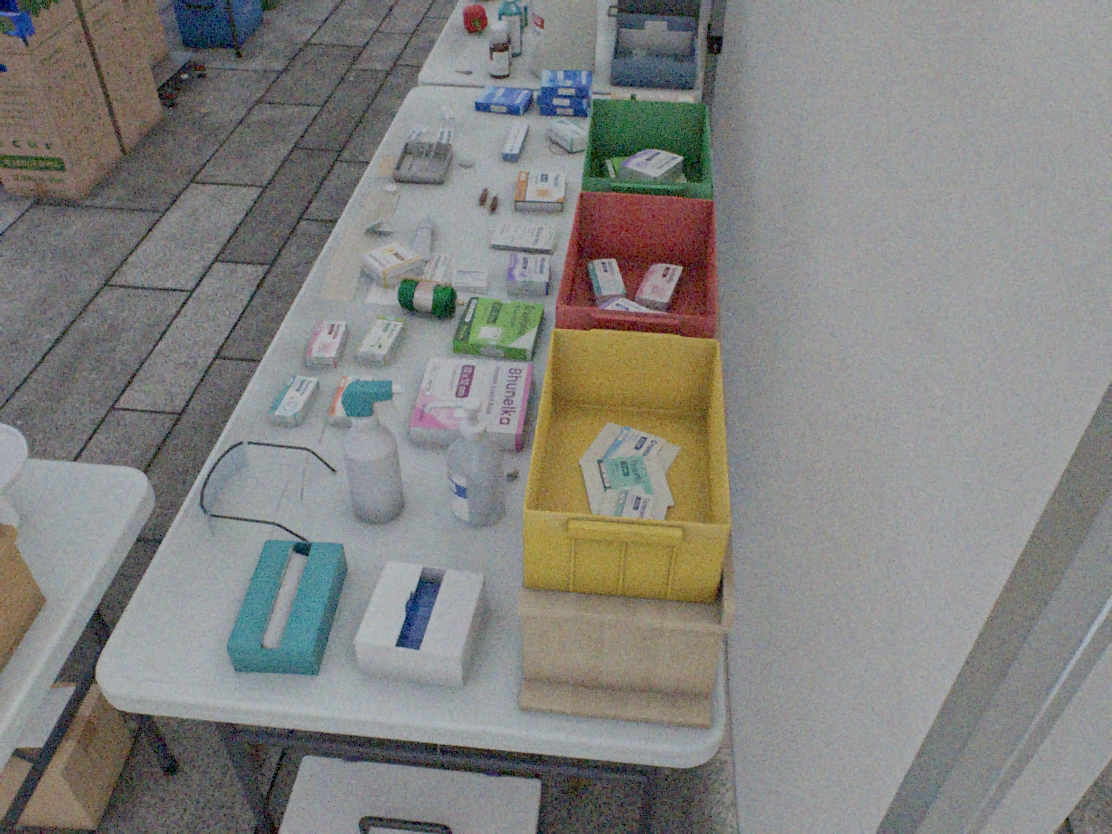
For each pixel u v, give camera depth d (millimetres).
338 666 1134
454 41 2707
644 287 1366
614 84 2475
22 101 3242
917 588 867
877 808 892
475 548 1277
